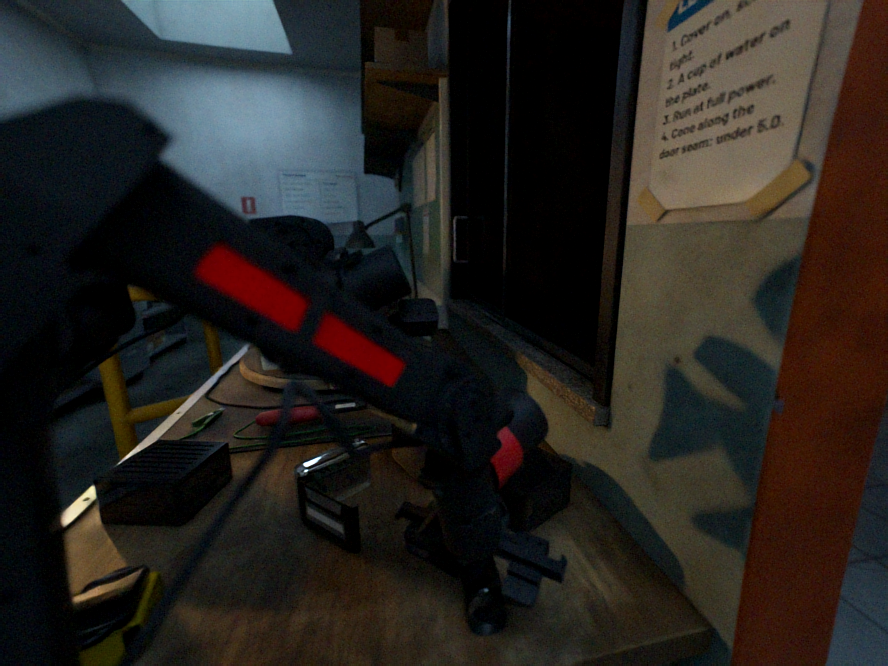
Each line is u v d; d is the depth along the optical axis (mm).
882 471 2105
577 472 623
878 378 331
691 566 406
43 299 119
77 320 381
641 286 456
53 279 119
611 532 501
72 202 119
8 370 125
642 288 454
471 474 299
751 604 357
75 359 400
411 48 1311
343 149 4672
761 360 321
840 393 325
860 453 346
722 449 361
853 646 1235
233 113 4346
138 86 4118
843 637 1260
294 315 187
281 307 183
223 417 822
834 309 304
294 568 451
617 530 505
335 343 204
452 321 1475
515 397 352
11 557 136
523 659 354
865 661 1195
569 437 643
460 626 383
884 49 262
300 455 685
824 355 312
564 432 659
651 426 451
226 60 4207
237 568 453
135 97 4132
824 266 292
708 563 385
